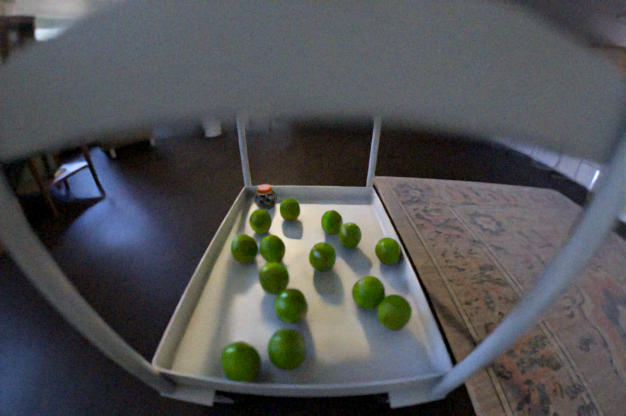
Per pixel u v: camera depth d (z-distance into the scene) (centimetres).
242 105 6.7
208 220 81.7
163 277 56.3
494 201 103.0
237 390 24.3
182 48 5.5
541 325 42.6
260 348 30.5
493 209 95.4
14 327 30.2
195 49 5.5
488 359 16.9
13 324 30.7
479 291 54.5
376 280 35.2
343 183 112.9
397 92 6.6
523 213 93.5
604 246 69.1
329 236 54.5
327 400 34.2
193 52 5.6
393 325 30.7
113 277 53.5
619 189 6.8
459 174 135.1
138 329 41.7
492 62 5.8
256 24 5.3
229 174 120.7
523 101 6.4
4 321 29.8
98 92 5.7
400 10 5.1
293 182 112.3
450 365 24.4
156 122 6.8
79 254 59.4
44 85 5.0
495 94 6.4
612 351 30.2
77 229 71.6
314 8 5.1
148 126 6.9
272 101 6.7
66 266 53.6
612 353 29.7
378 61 6.0
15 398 17.3
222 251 48.4
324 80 6.4
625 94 5.3
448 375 22.3
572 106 6.2
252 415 31.0
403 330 33.5
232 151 159.4
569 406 24.4
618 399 20.0
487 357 16.9
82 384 27.4
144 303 48.1
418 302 36.0
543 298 11.9
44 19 122.7
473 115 6.9
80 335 36.3
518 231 79.8
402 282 42.4
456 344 42.1
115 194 100.0
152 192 101.7
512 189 119.6
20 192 68.8
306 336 32.7
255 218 50.8
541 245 71.4
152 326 43.1
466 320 47.1
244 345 25.5
